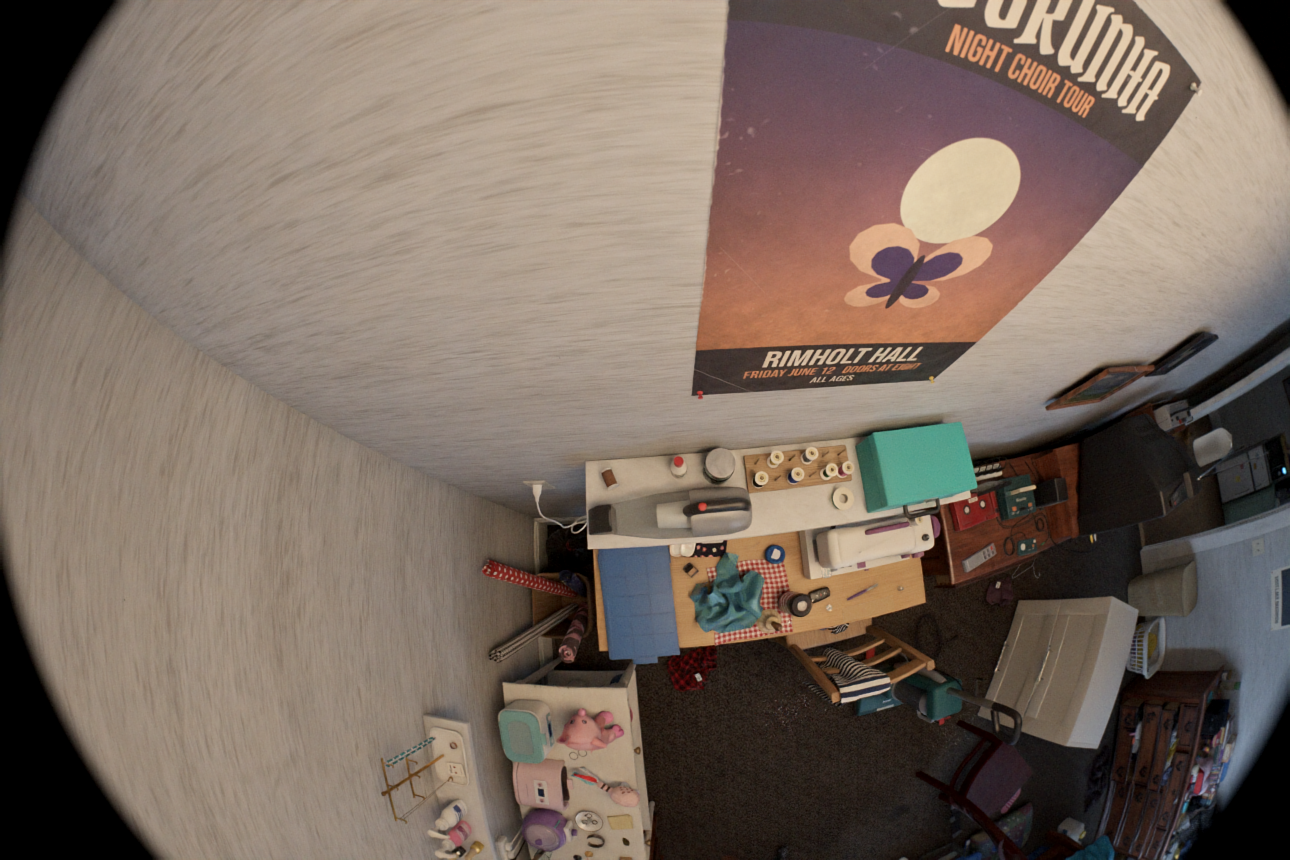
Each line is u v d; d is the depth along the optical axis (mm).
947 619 1757
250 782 200
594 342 476
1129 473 857
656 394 631
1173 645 1067
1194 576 1034
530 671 1503
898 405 771
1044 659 1272
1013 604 1733
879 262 362
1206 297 324
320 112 156
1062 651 1181
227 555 350
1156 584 1310
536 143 229
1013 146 209
